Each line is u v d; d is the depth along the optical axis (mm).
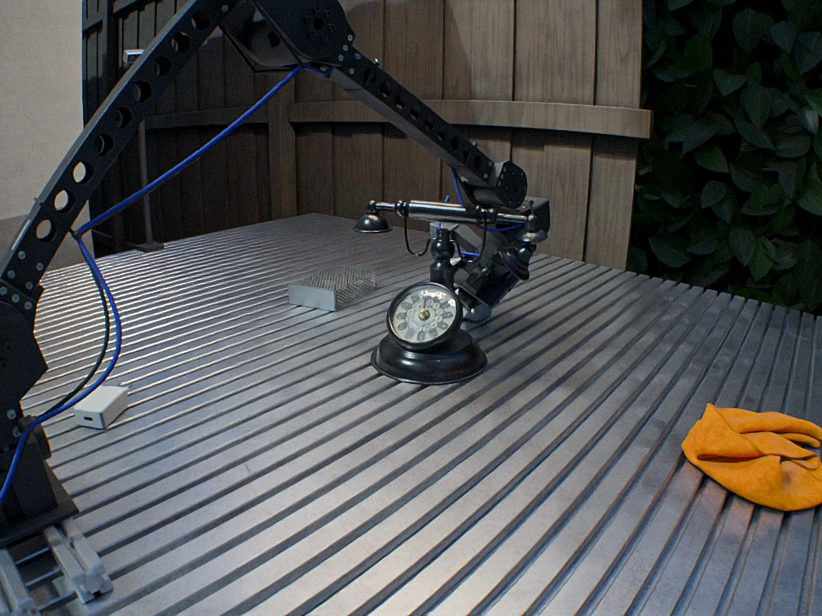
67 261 1319
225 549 437
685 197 2146
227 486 511
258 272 1204
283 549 446
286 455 566
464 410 664
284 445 584
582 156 1399
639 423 635
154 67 2665
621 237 1403
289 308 992
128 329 883
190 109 2502
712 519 459
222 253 1369
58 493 416
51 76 1151
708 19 1852
